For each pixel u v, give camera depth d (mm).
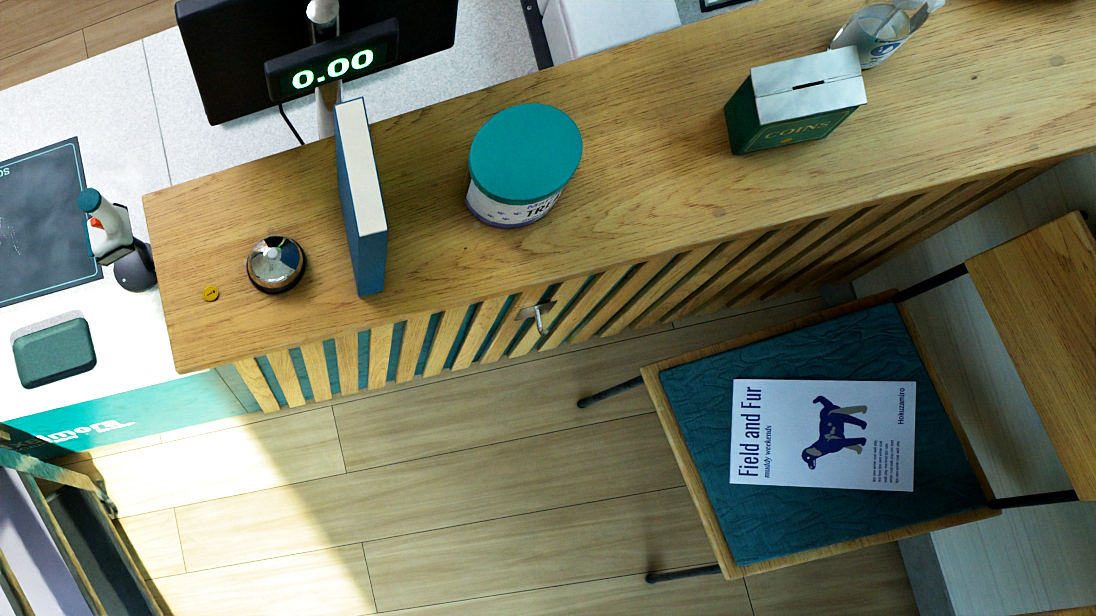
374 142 1266
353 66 1115
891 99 1072
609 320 1886
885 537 1524
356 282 1232
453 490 2169
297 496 2288
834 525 1535
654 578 1973
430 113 1244
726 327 2010
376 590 2208
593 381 2089
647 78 1159
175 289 1344
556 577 2082
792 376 1571
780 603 1937
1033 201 1361
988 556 1626
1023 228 1390
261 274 1263
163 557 2390
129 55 1720
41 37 2631
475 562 2141
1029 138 1026
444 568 2162
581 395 2095
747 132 1073
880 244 1582
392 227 1248
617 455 2061
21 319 1751
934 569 1777
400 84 1550
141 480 2426
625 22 1330
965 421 1609
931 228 1533
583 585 2063
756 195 1109
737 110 1091
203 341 1324
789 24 1112
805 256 1578
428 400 2204
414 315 1239
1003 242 1315
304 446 2292
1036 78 1028
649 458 2039
